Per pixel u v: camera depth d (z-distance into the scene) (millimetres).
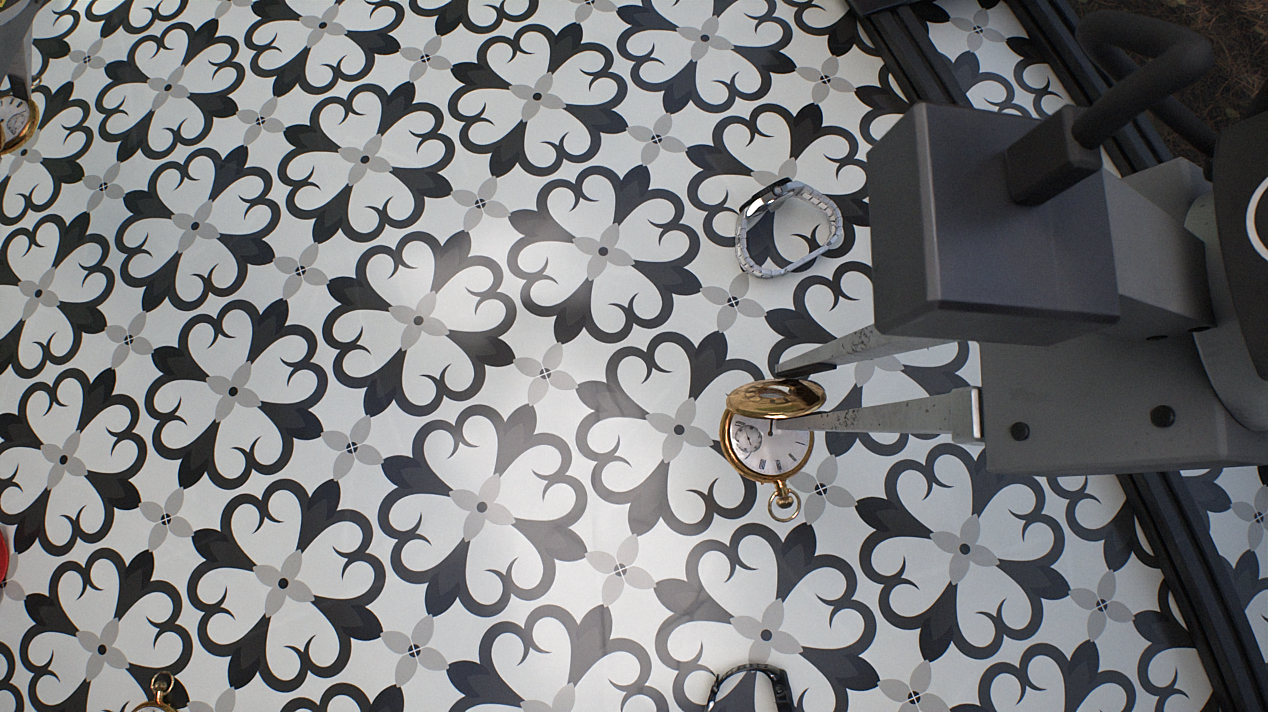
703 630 487
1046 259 131
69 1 659
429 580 503
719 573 496
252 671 491
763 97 591
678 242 561
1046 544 491
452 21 624
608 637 488
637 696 478
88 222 590
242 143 602
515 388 536
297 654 493
